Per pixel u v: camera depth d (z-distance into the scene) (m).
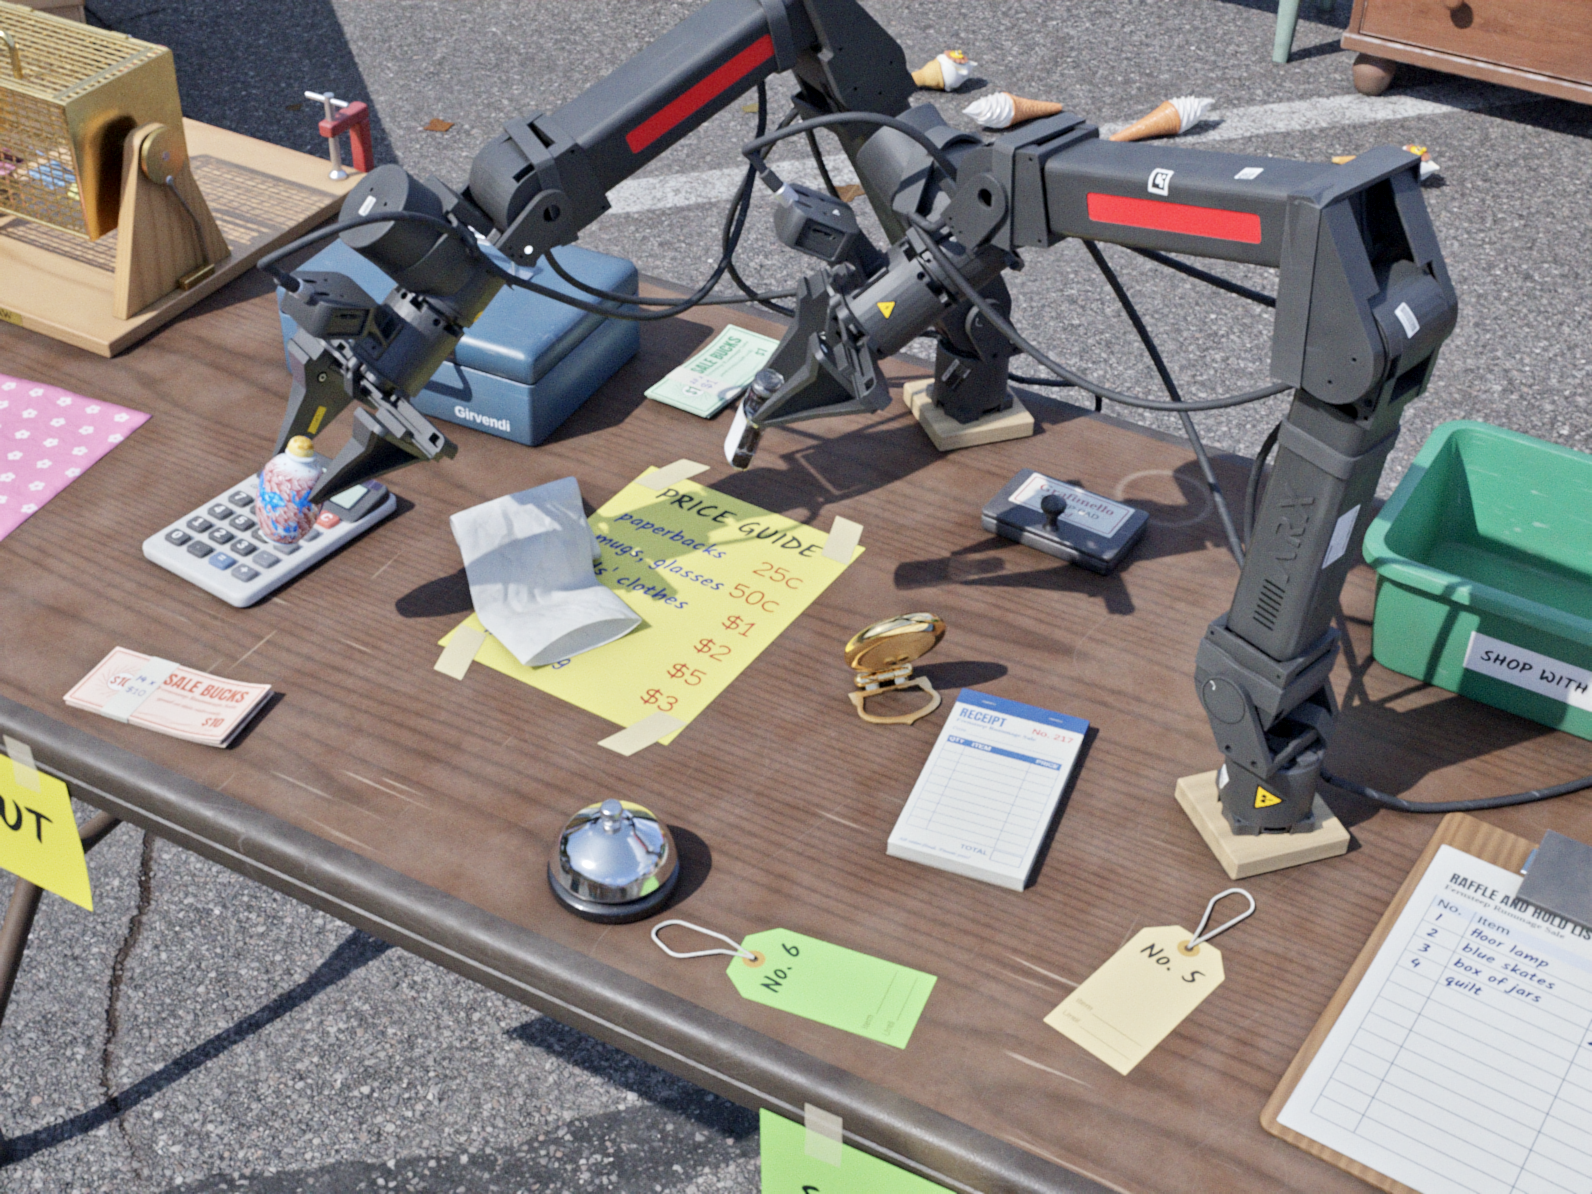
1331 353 1.163
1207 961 1.329
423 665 1.534
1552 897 1.364
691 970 1.313
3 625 1.556
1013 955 1.330
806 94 1.558
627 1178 2.082
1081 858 1.398
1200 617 1.601
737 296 1.733
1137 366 3.282
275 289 1.943
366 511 1.650
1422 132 3.952
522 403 1.728
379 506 1.661
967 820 1.407
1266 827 1.395
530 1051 2.202
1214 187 1.194
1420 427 3.169
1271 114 3.995
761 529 1.673
